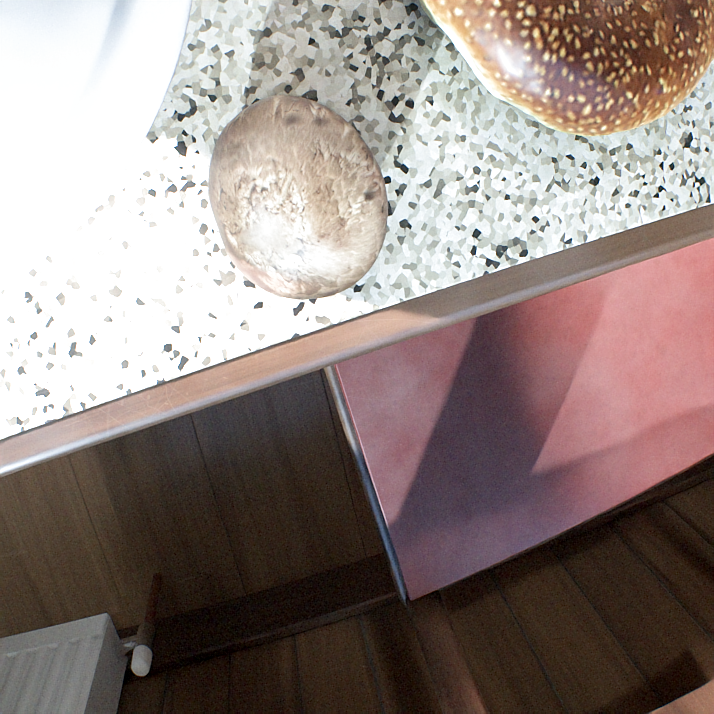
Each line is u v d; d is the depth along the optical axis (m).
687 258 0.516
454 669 0.494
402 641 0.876
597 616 0.809
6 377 0.196
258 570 1.036
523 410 0.526
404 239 0.203
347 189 0.164
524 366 0.518
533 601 0.873
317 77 0.189
